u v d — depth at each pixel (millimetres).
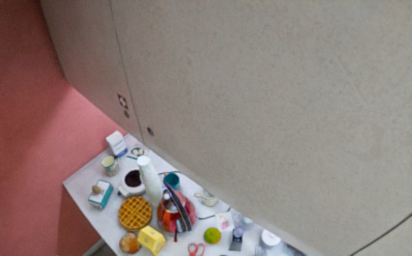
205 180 475
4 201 818
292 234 374
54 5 533
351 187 232
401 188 182
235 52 242
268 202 366
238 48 237
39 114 866
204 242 919
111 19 368
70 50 626
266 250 881
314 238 336
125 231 944
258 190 365
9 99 714
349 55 162
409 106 144
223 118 321
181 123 406
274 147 285
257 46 220
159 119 456
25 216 953
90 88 674
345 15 146
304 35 180
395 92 148
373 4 125
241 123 302
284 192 322
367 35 142
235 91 277
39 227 1059
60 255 1279
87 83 670
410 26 113
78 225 1347
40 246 1099
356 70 165
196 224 972
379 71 150
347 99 185
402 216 194
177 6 255
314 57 186
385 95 156
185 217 813
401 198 187
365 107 175
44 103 868
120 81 483
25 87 760
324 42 171
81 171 1193
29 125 839
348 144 208
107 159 1172
